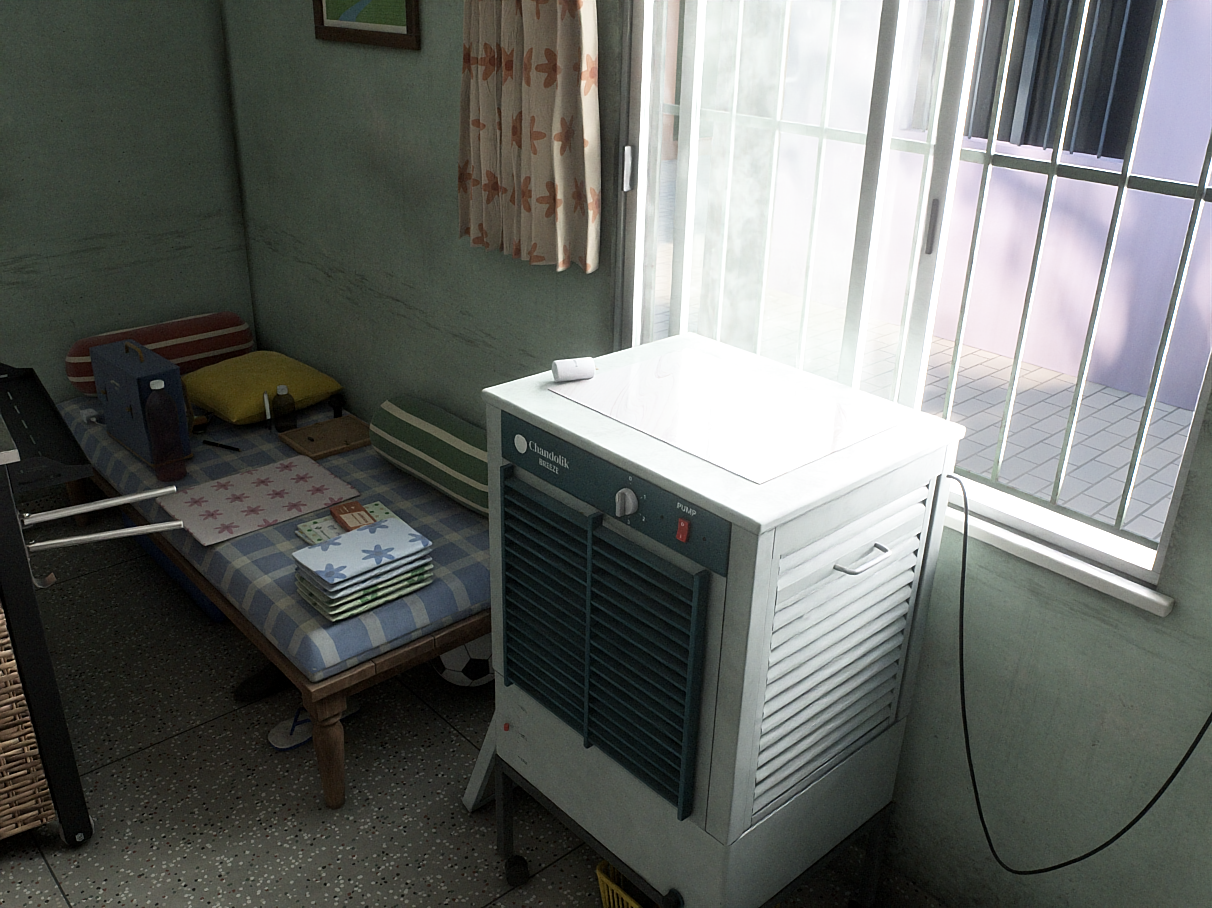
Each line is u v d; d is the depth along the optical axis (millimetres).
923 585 1724
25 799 2101
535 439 1648
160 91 3274
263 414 3104
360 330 3166
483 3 2169
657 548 1501
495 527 1812
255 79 3255
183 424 2870
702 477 1444
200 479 2820
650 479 1464
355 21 2734
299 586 2288
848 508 1477
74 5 3034
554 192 2210
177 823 2285
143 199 3346
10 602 1946
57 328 3297
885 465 1499
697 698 1505
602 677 1670
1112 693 1641
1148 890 1680
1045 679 1725
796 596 1469
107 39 3123
